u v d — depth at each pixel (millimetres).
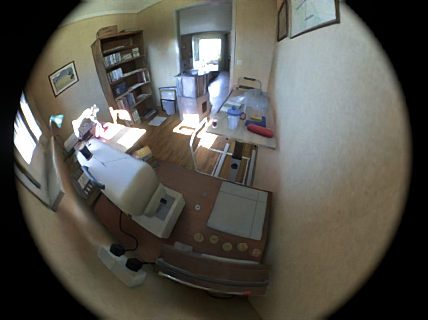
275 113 856
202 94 1846
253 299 178
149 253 301
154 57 1677
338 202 122
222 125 702
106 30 578
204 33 4449
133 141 681
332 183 155
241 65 1472
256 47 1188
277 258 233
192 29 3675
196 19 2264
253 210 426
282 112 653
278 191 461
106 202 413
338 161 150
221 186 504
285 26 431
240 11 819
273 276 191
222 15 1936
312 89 276
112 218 367
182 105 1961
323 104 217
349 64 84
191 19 2217
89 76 897
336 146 162
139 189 202
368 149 73
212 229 385
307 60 281
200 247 338
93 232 221
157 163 557
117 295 57
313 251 125
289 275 141
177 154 1625
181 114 2105
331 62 144
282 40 631
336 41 90
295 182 331
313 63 241
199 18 2185
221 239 359
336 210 119
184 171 559
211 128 682
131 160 230
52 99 425
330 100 183
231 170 895
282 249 238
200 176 542
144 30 1222
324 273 65
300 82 376
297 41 337
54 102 475
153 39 1380
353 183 97
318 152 233
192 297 175
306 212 215
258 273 167
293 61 442
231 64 1500
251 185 1227
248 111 830
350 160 115
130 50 1348
